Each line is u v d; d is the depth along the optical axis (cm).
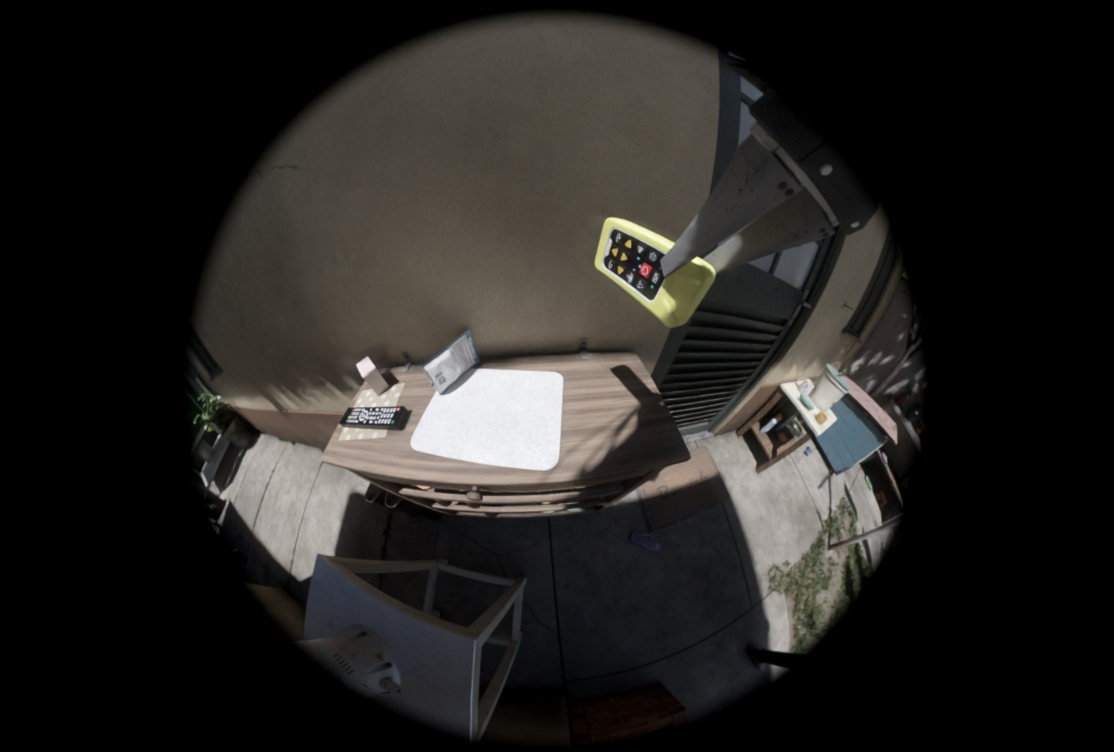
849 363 83.1
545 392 39.5
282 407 54.3
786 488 73.3
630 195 24.9
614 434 32.8
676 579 56.2
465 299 37.5
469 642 12.7
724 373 71.9
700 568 57.2
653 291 16.4
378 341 40.8
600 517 84.2
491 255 31.8
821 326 45.4
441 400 37.6
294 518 47.2
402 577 52.4
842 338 51.7
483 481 26.6
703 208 7.2
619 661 30.0
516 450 30.4
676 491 89.4
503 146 17.8
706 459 101.1
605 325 45.6
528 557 70.2
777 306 45.2
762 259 35.0
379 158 13.1
